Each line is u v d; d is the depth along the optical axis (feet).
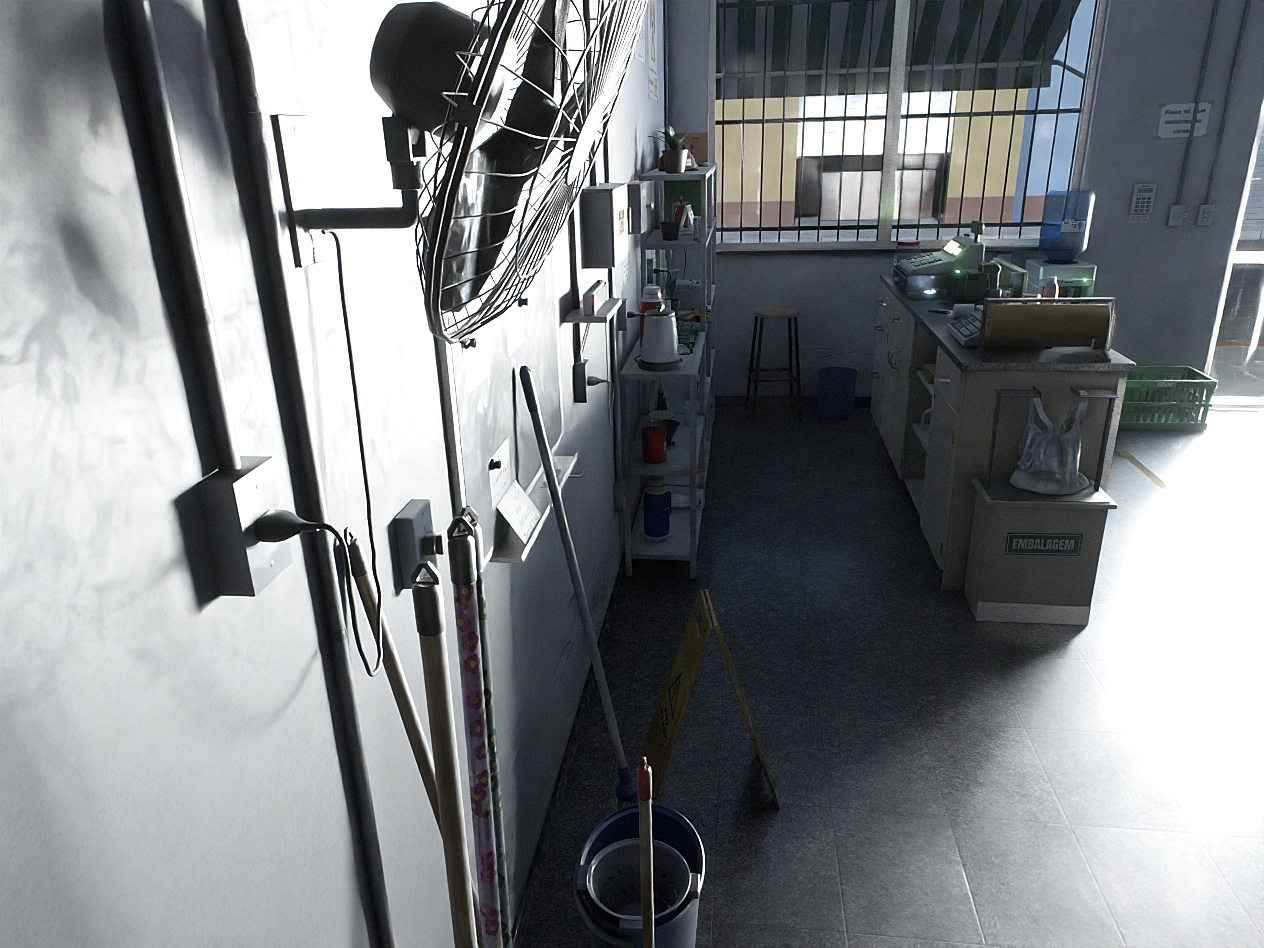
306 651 3.420
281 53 3.155
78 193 2.215
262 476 2.859
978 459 11.196
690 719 9.422
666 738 8.062
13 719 2.051
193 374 2.685
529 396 6.251
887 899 7.172
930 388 13.132
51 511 2.148
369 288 3.922
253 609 3.041
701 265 13.345
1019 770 8.557
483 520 5.529
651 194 15.366
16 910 2.076
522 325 6.391
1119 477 15.496
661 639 10.925
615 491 11.564
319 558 3.441
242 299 2.937
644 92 14.031
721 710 9.554
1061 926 6.899
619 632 11.105
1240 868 7.395
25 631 2.079
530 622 7.082
